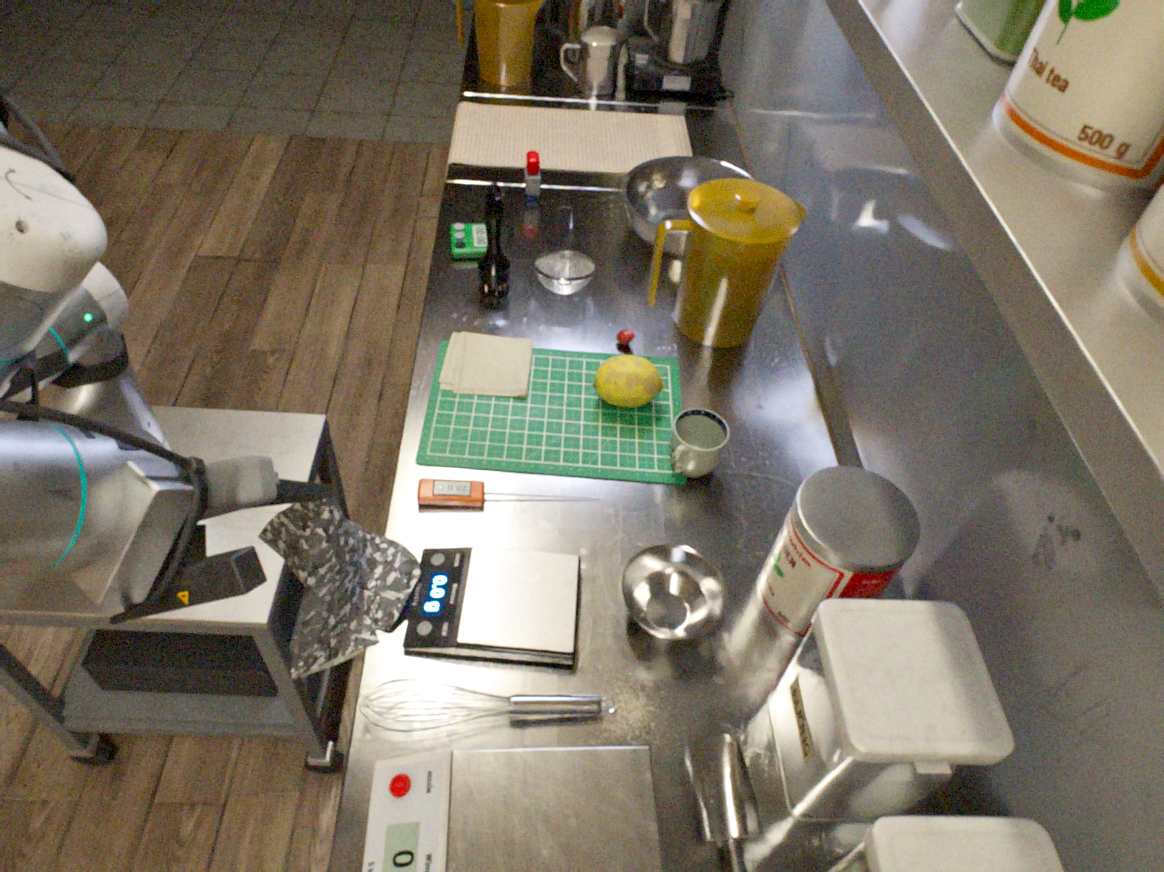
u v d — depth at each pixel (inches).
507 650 34.09
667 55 70.21
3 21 141.28
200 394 85.85
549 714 32.66
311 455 50.77
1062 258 15.00
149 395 85.28
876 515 32.81
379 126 125.53
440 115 129.06
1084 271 14.76
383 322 95.31
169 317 93.51
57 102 124.11
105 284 37.09
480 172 60.60
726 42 75.45
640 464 42.44
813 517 32.50
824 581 32.76
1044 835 23.87
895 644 27.84
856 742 25.41
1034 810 27.25
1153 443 11.92
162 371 87.72
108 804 58.62
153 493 20.34
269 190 111.99
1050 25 16.54
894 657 27.51
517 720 33.04
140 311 93.88
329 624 33.33
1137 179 16.35
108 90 127.57
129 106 124.70
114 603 21.24
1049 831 26.46
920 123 19.14
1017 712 28.36
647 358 47.94
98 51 136.10
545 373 46.53
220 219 106.79
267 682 54.11
